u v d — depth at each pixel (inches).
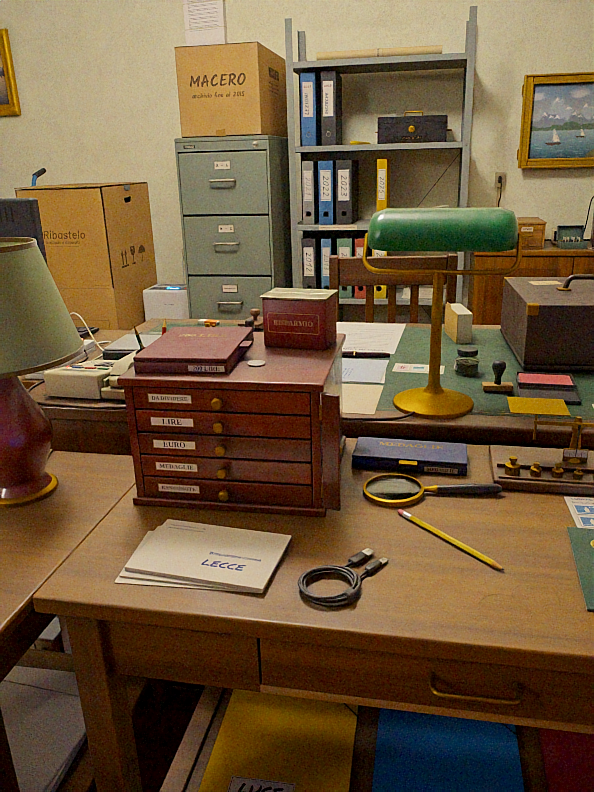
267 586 29.64
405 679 28.40
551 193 137.30
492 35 129.66
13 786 33.52
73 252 136.59
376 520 34.80
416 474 39.72
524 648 25.47
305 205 134.38
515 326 59.01
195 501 36.32
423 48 122.23
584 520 34.10
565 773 42.51
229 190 125.29
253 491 35.64
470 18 116.90
